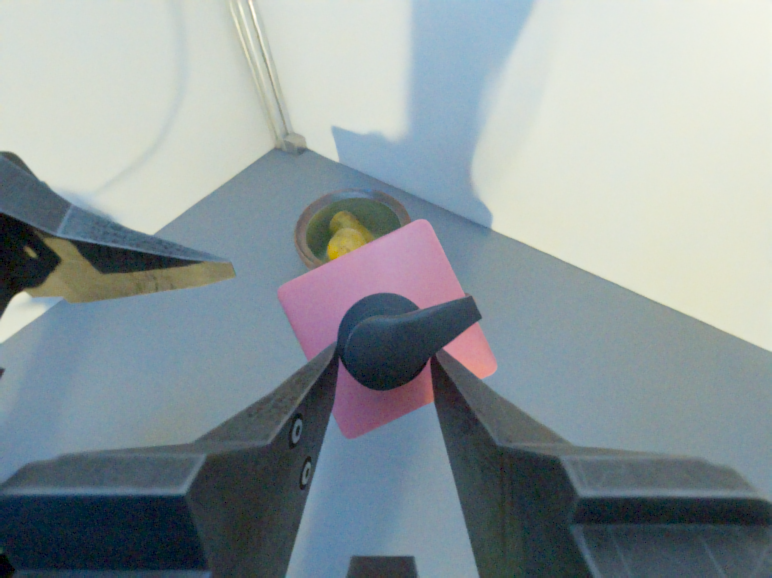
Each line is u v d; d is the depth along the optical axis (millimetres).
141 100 562
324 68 625
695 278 505
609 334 540
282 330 558
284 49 647
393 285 142
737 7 305
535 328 549
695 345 527
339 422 148
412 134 616
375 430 469
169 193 674
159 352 542
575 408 479
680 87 364
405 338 91
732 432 457
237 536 58
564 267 615
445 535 402
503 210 621
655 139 410
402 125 615
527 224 612
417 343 91
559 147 482
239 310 581
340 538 403
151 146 607
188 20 565
